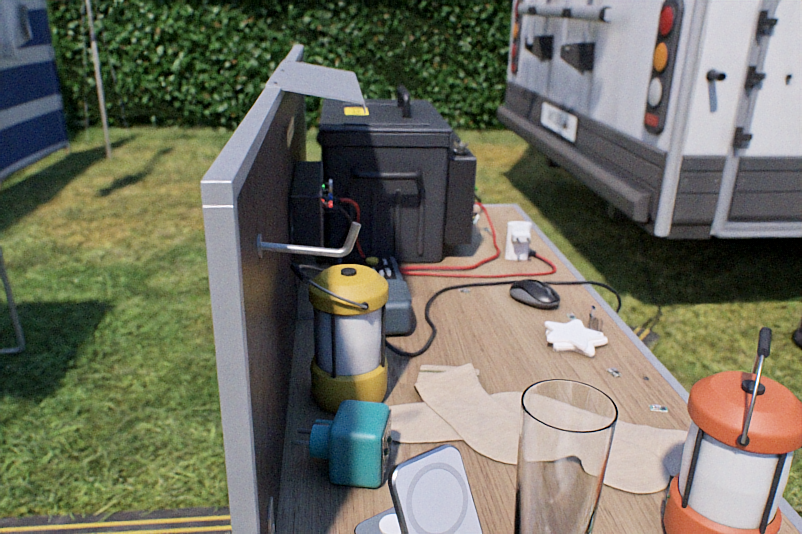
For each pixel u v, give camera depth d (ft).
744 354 8.007
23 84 14.526
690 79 7.274
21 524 5.109
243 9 18.293
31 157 14.781
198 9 18.243
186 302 8.929
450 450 1.704
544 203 13.766
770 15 7.105
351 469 2.028
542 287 3.339
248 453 1.354
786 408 1.636
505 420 2.388
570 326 3.013
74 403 6.644
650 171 8.022
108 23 17.967
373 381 2.393
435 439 2.286
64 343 7.571
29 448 6.011
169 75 18.748
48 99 15.605
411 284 3.547
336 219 3.669
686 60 7.238
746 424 1.585
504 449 2.244
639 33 8.375
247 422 1.327
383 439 2.004
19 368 7.187
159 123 19.443
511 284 3.584
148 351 7.687
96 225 11.656
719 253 11.276
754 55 7.263
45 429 6.221
